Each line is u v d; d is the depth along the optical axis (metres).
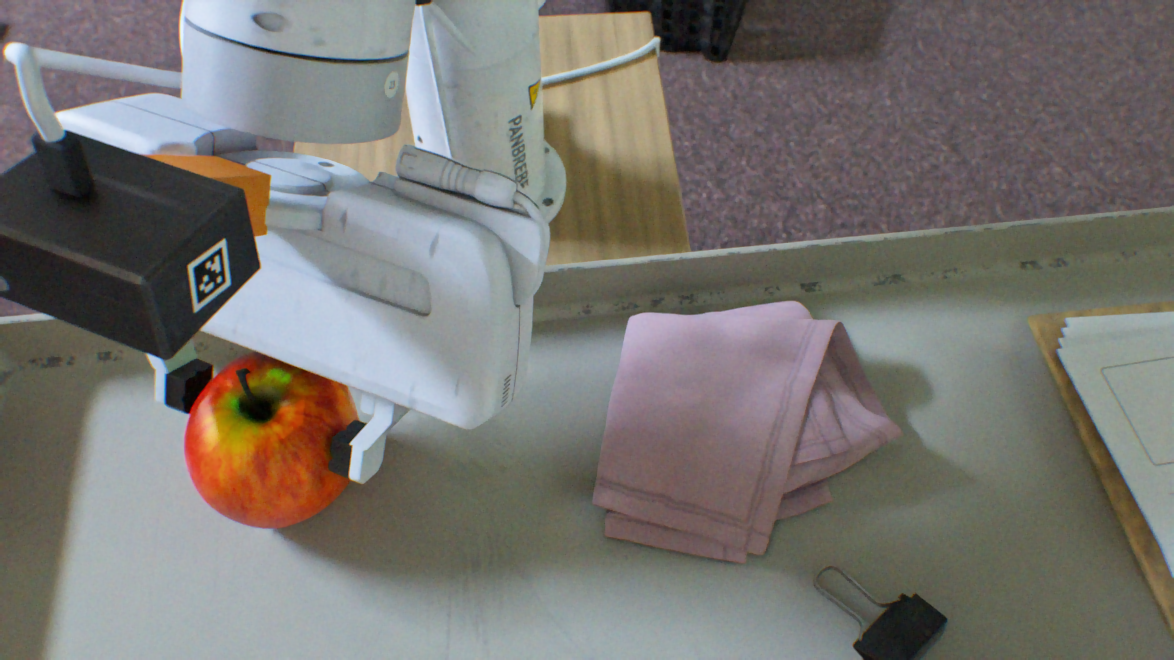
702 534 0.451
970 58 1.926
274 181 0.378
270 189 0.377
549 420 0.492
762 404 0.478
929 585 0.447
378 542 0.455
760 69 1.900
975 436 0.490
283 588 0.442
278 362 0.431
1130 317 0.524
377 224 0.364
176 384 0.432
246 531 0.457
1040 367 0.514
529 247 0.364
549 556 0.452
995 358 0.516
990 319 0.530
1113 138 1.807
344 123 0.353
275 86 0.339
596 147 0.854
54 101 1.824
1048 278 0.547
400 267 0.370
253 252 0.325
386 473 0.474
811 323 0.495
